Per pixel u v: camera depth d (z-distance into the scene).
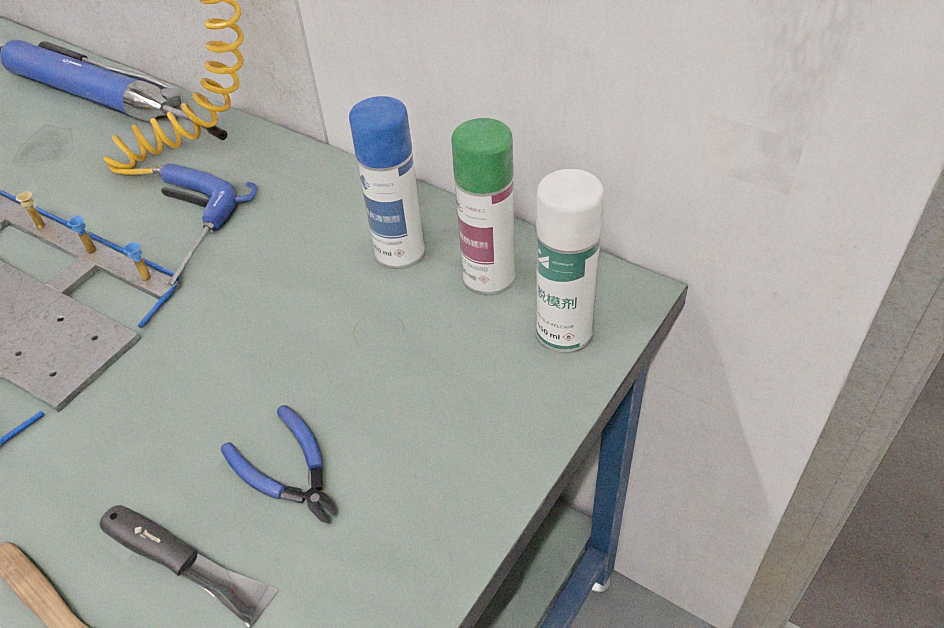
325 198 1.115
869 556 1.586
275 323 0.966
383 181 0.916
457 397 0.879
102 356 0.934
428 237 1.051
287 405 0.885
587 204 0.765
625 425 1.154
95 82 1.257
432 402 0.877
